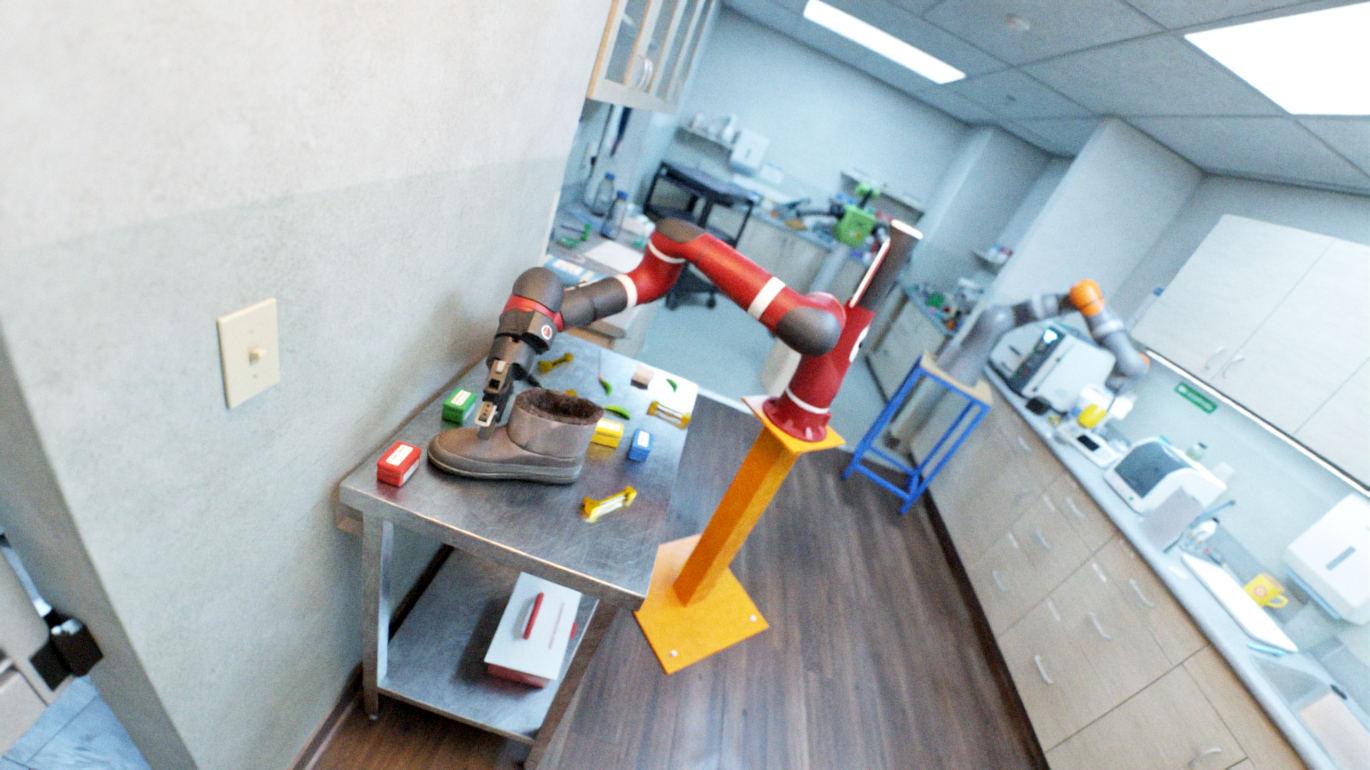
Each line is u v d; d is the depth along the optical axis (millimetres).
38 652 419
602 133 2541
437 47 601
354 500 753
